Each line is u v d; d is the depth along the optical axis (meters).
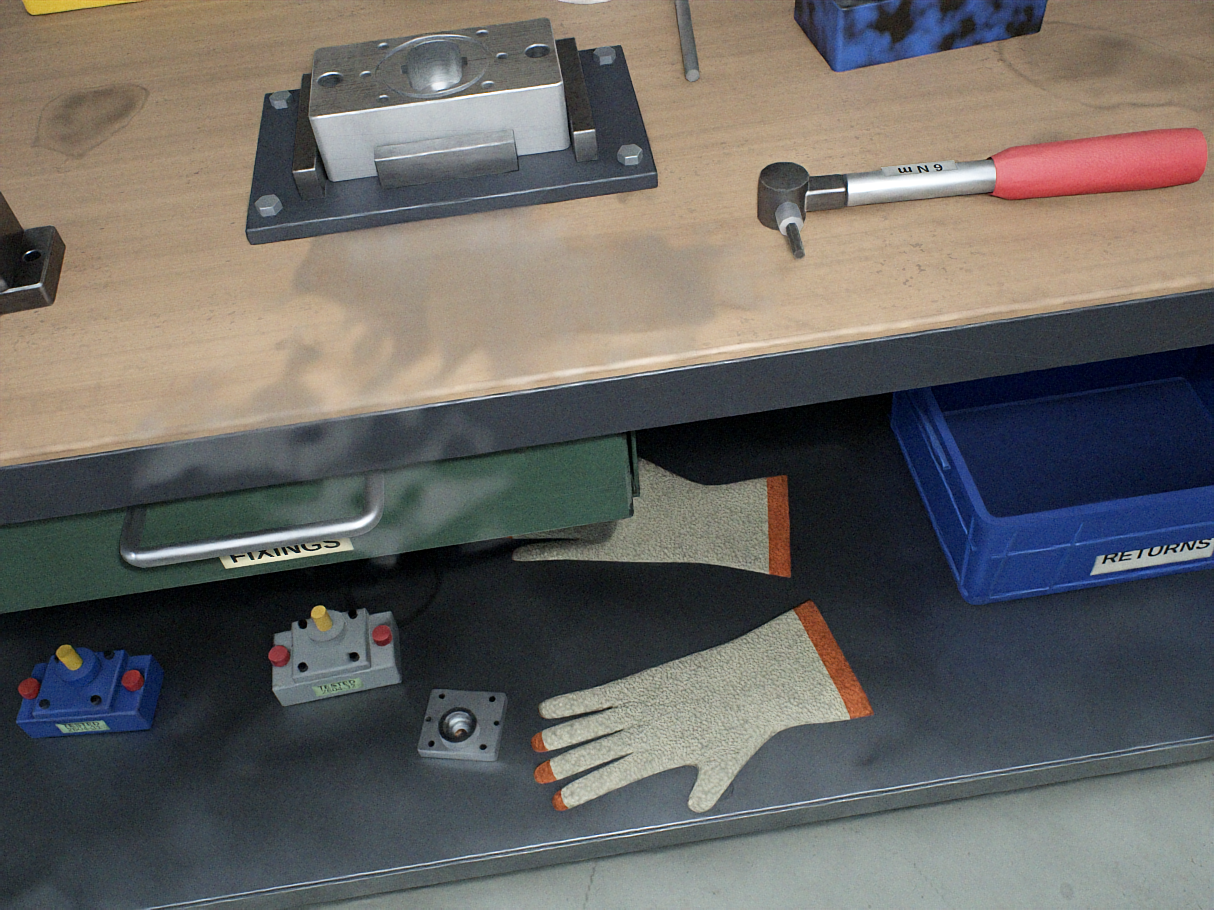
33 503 0.491
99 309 0.530
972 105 0.591
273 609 1.234
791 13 0.670
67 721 1.122
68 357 0.509
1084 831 1.225
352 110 0.542
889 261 0.512
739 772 1.068
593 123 0.555
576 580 1.230
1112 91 0.590
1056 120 0.576
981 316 0.487
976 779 1.047
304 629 1.151
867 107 0.597
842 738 1.084
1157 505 1.038
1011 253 0.509
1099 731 1.069
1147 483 1.256
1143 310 0.495
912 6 0.602
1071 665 1.118
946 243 0.517
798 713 1.098
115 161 0.615
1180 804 1.237
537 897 1.220
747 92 0.615
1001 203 0.534
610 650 1.168
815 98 0.606
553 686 1.144
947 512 1.169
